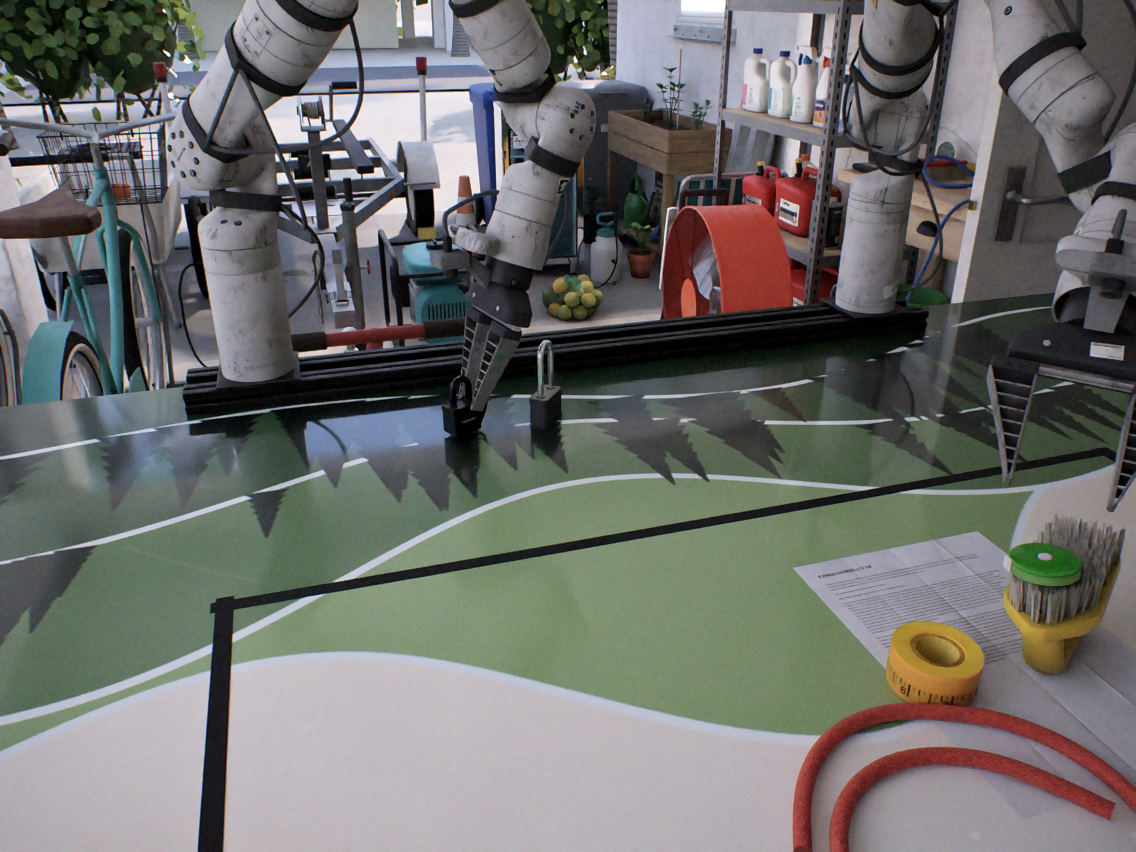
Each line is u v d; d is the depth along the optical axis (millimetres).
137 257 3196
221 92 945
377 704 670
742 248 2748
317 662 711
